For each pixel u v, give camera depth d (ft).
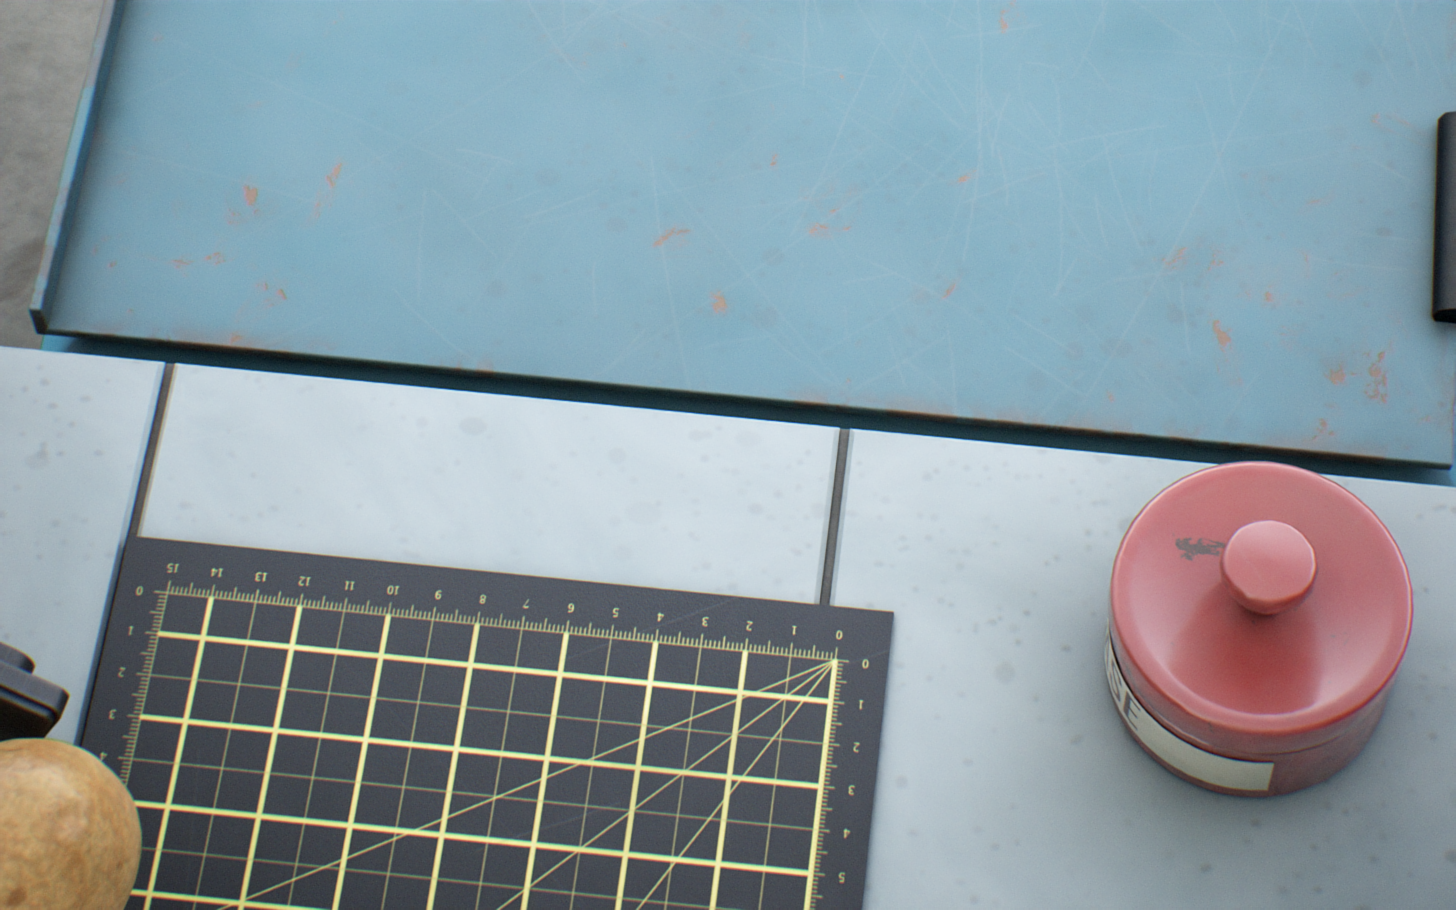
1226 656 3.504
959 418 3.857
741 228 3.971
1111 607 3.533
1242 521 3.575
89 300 3.930
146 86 4.064
